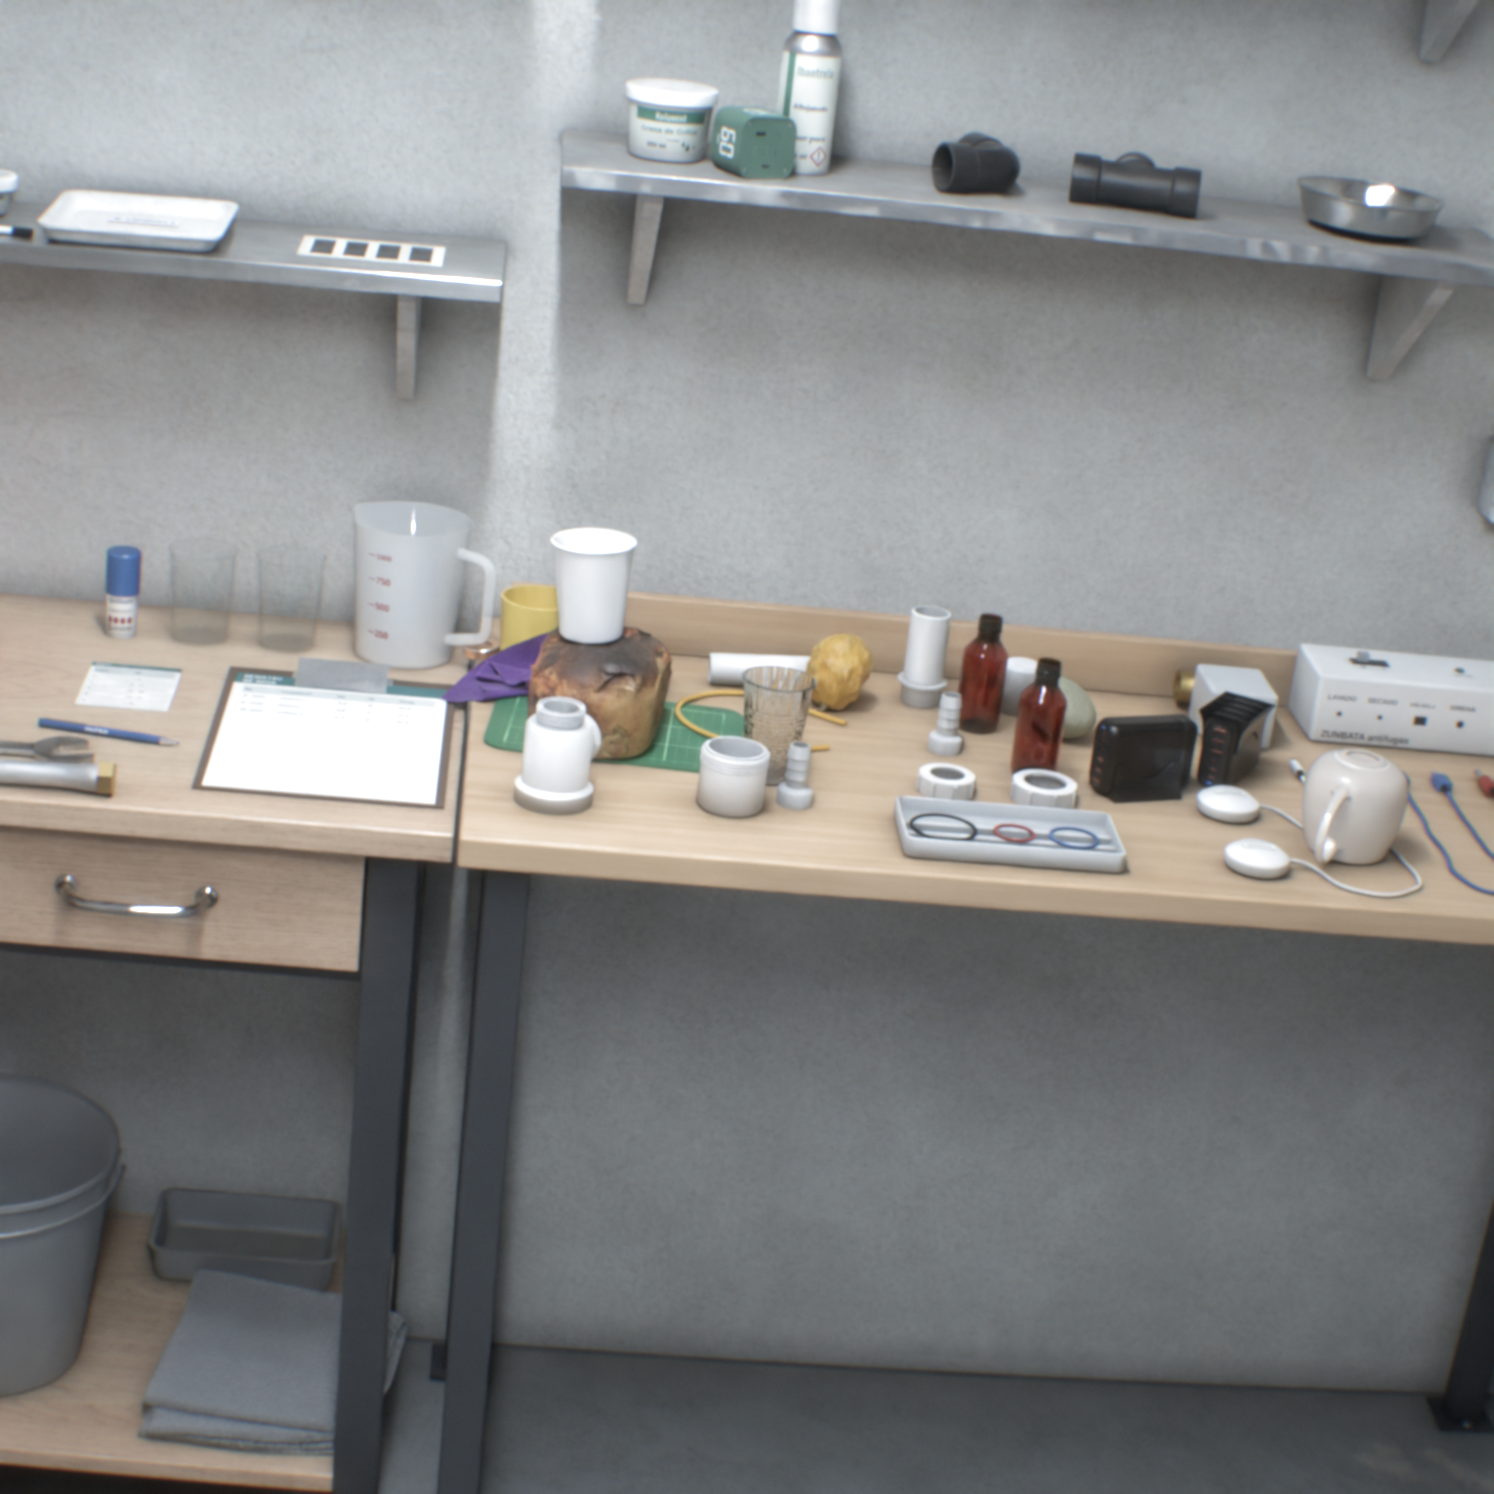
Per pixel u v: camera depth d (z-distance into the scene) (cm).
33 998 320.5
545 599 296.1
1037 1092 331.4
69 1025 321.9
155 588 304.3
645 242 281.5
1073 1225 338.0
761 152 272.5
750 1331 340.9
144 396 296.8
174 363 295.7
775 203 271.2
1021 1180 335.4
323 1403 292.2
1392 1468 332.9
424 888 310.9
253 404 297.8
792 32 287.1
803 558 307.0
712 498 304.1
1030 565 308.6
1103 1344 344.3
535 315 296.1
